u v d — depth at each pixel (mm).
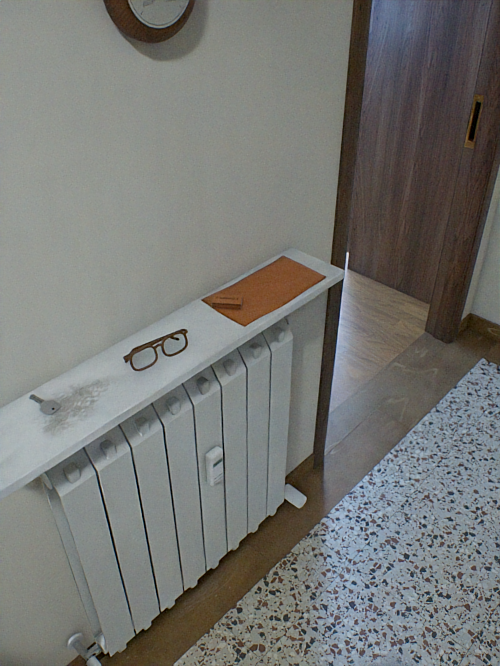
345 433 2263
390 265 3001
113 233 1044
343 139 1425
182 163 1093
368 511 1982
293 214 1413
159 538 1364
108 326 1127
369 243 3032
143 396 1042
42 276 973
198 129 1087
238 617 1694
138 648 1622
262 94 1170
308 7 1160
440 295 2620
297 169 1352
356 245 3097
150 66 956
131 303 1147
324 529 1928
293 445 1941
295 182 1367
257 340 1364
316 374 1849
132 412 1029
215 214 1215
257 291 1301
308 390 1854
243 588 1766
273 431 1556
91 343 1113
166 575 1460
